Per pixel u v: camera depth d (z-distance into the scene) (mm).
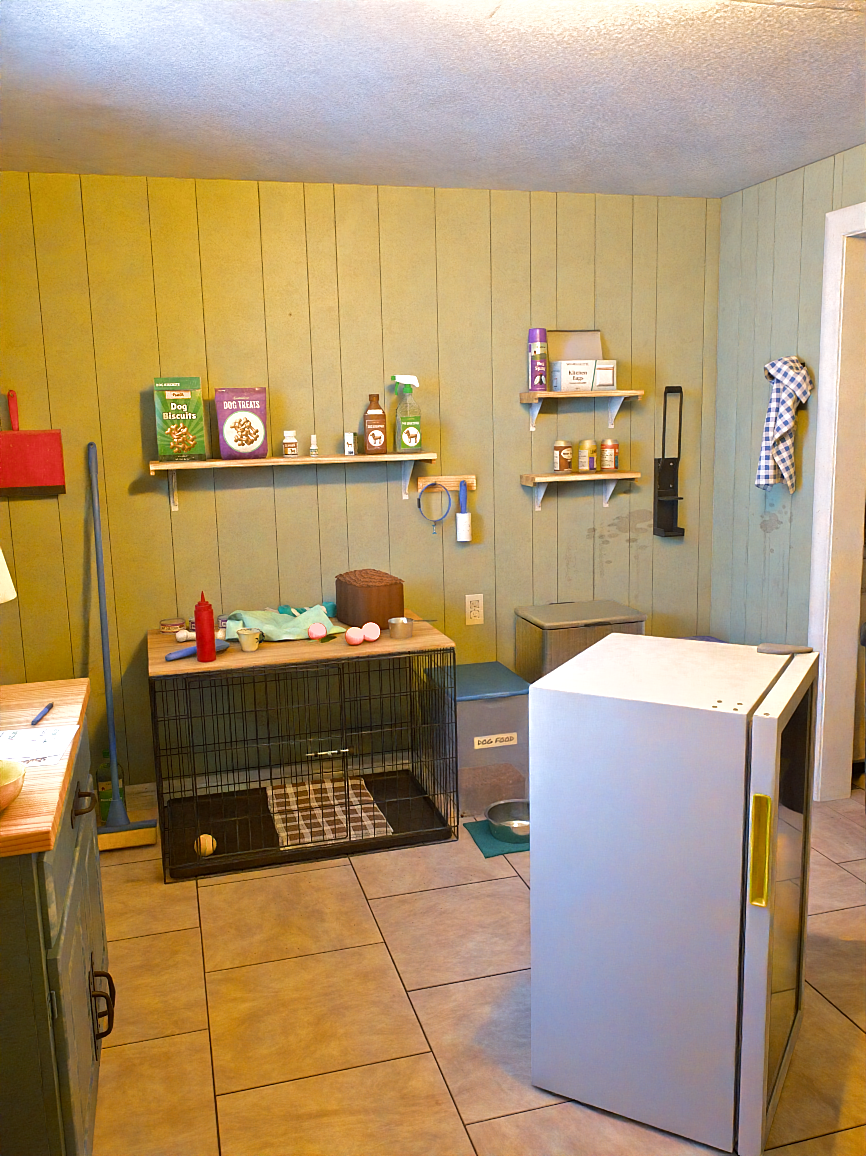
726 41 2077
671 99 2468
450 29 1974
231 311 3274
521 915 2670
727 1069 1766
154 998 2331
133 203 3139
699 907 1742
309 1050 2129
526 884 2844
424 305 3448
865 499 3230
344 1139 1867
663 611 3907
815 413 3249
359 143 2808
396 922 2649
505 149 2913
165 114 2491
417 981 2375
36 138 2679
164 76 2210
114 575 3306
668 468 3807
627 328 3671
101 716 3369
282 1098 1982
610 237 3596
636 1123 1890
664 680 1853
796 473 3368
